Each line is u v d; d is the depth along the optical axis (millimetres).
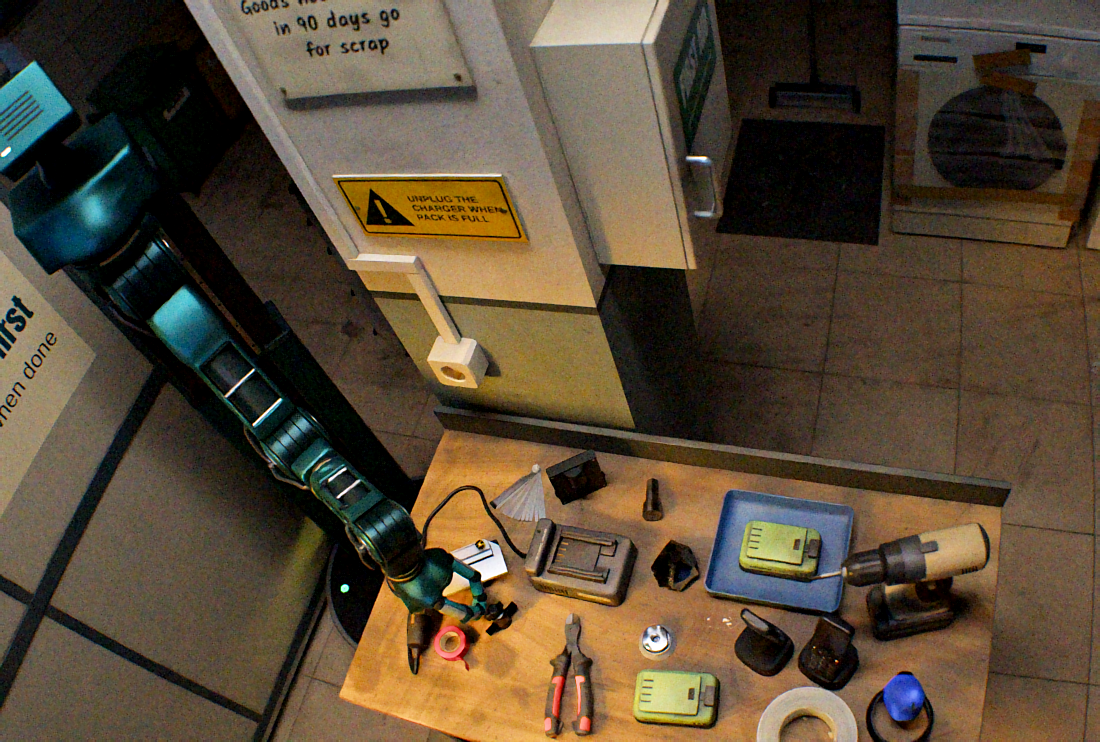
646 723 1127
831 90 2946
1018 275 2383
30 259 1344
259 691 2086
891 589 1083
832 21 3326
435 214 1034
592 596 1234
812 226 2700
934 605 1050
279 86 912
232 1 813
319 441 1213
